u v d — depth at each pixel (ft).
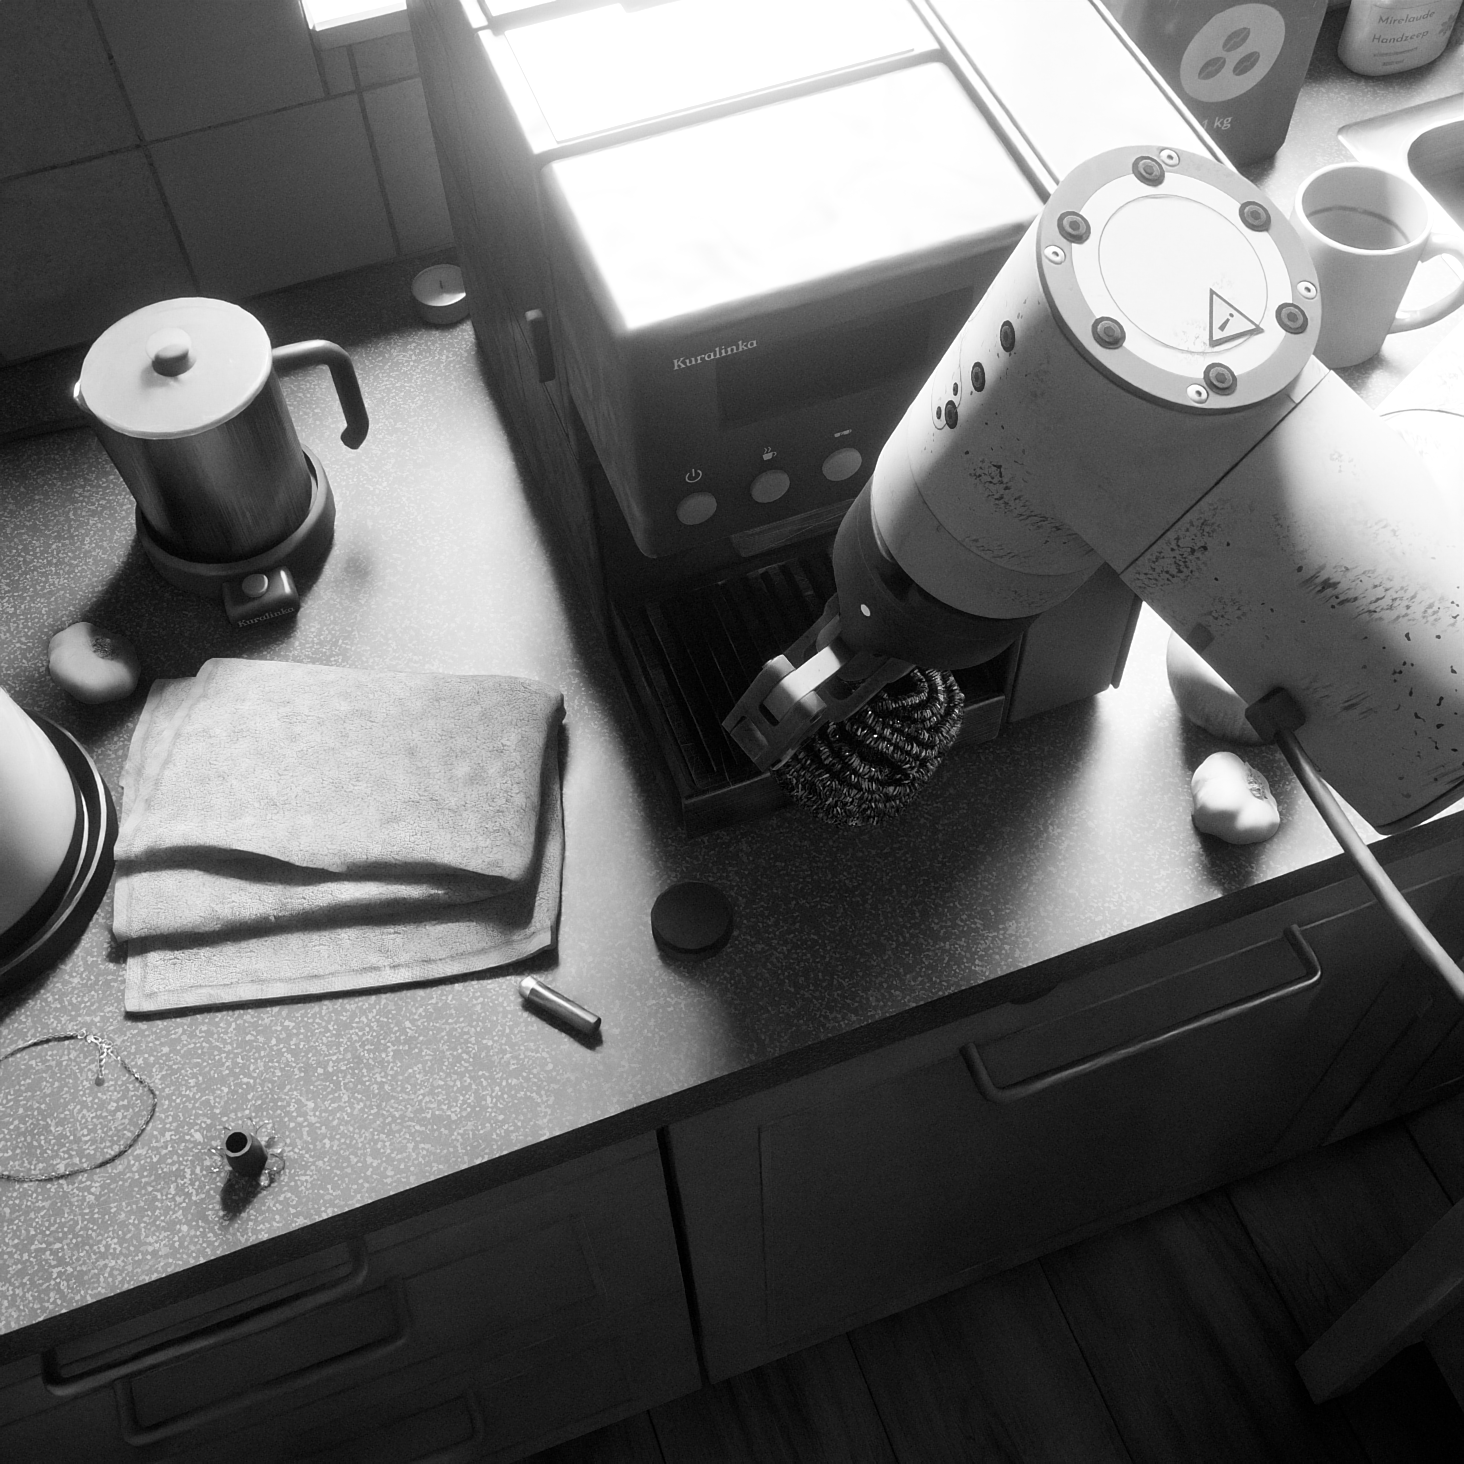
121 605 3.293
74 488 3.457
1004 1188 4.387
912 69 2.312
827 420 2.287
